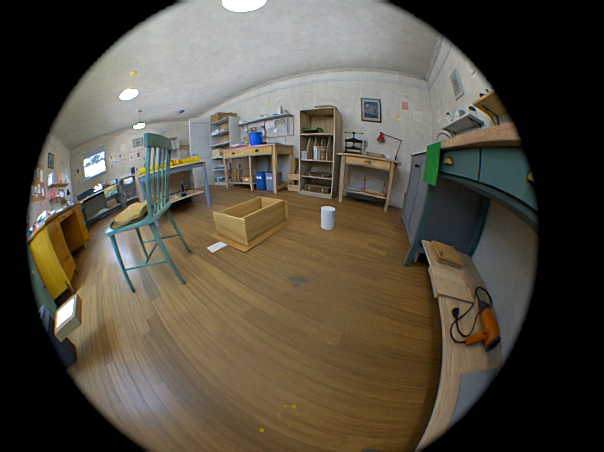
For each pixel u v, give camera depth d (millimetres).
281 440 180
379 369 387
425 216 738
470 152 194
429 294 661
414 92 1138
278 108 2436
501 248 230
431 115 1179
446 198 660
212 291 805
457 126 543
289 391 366
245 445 147
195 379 364
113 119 1389
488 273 323
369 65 1208
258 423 243
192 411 232
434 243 674
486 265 361
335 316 663
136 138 2744
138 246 1207
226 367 440
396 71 1062
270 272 963
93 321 357
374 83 1454
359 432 163
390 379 330
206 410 255
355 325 603
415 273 851
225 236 1356
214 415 244
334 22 439
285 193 2798
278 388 378
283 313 696
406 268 912
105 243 1236
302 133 2288
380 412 215
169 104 2274
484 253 405
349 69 1494
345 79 1663
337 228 1503
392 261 1000
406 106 1378
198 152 3523
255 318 668
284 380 408
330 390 355
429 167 575
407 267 919
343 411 266
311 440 173
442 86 515
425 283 749
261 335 588
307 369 445
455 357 157
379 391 300
